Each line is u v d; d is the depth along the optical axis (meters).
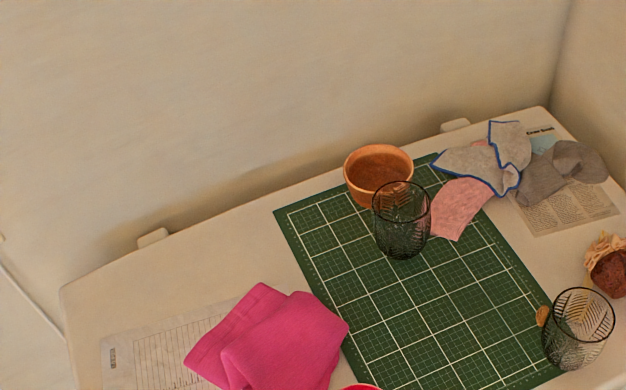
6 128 0.635
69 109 0.667
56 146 0.703
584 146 0.915
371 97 0.909
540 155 0.902
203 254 0.839
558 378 0.739
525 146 0.895
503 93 1.030
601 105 0.958
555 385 0.735
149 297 0.808
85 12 0.566
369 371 0.745
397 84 0.908
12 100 0.608
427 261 0.819
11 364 1.012
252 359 0.700
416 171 0.900
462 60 0.917
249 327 0.772
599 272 0.753
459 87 0.972
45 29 0.556
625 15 0.786
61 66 0.609
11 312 0.908
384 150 0.858
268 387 0.694
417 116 0.994
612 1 0.793
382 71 0.870
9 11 0.511
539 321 0.758
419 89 0.938
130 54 0.647
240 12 0.672
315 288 0.803
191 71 0.716
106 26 0.596
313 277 0.811
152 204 0.886
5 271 0.811
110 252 0.924
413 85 0.924
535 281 0.802
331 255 0.827
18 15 0.522
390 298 0.793
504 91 1.026
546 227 0.849
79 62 0.618
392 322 0.776
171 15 0.629
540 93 1.071
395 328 0.772
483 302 0.788
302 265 0.821
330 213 0.863
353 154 0.845
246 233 0.854
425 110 0.989
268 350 0.717
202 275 0.822
